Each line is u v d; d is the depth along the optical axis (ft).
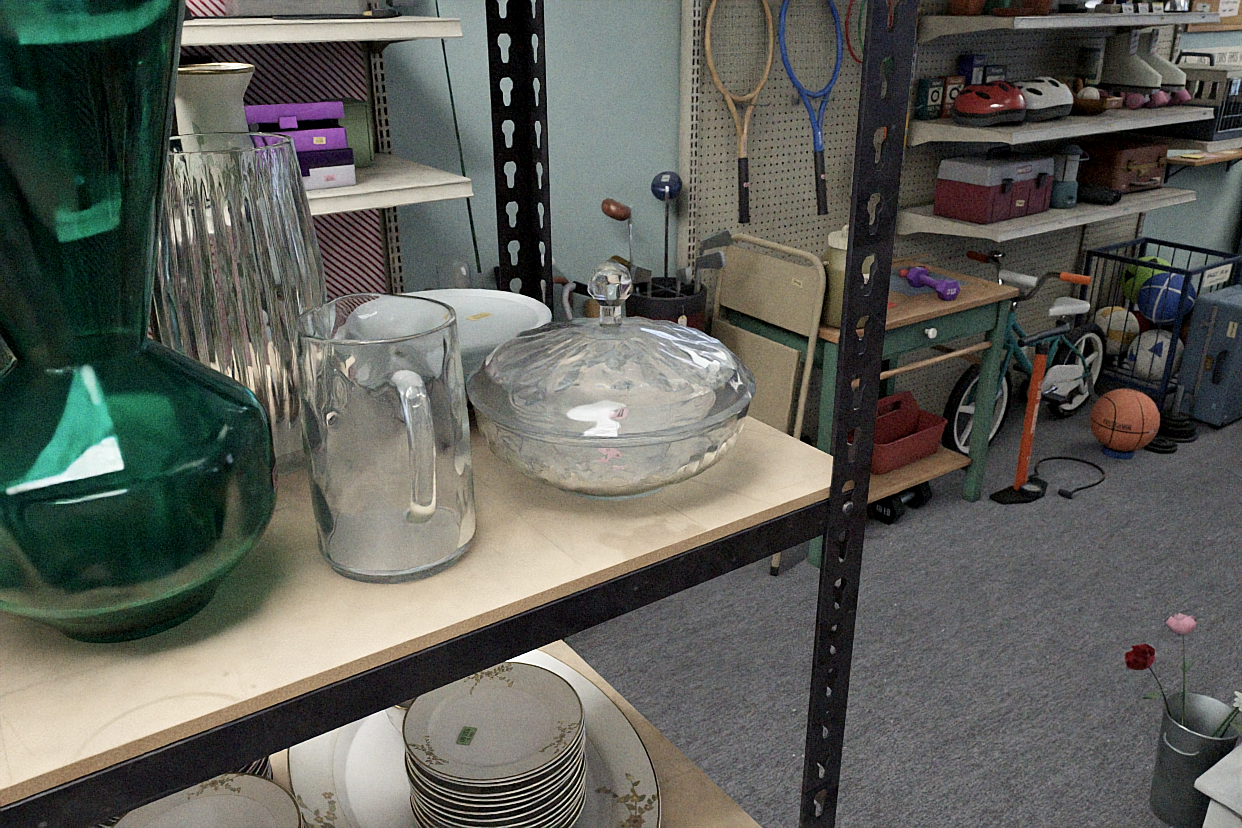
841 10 10.140
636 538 1.964
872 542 10.558
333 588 1.801
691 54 9.222
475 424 2.485
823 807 2.563
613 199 9.114
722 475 2.219
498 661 1.784
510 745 2.753
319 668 1.588
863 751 7.651
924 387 12.962
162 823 2.401
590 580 1.853
